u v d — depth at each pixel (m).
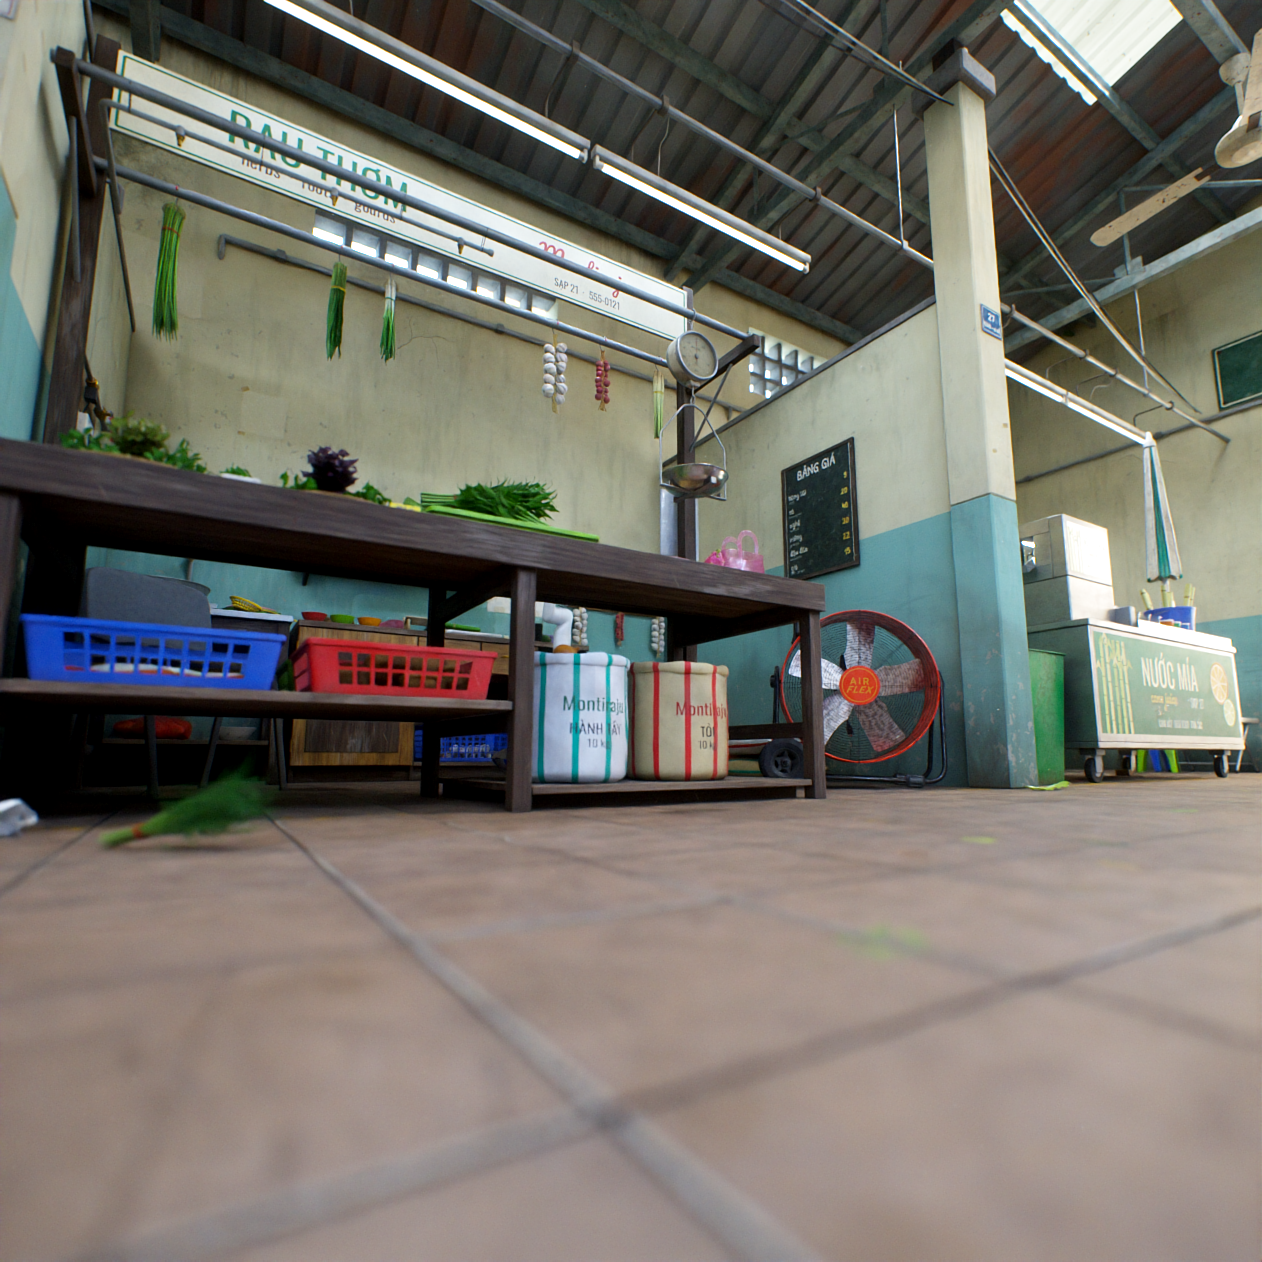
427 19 3.949
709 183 5.061
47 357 2.008
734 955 0.484
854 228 5.567
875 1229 0.203
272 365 3.928
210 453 3.710
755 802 2.064
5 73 1.322
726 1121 0.263
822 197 3.284
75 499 1.299
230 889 0.717
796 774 2.850
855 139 3.943
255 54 3.941
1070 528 3.571
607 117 4.574
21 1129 0.257
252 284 3.922
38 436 1.988
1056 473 7.008
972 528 3.052
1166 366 6.252
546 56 4.184
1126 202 5.668
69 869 0.835
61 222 2.028
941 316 3.265
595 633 4.839
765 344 6.280
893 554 3.460
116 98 2.086
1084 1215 0.210
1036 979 0.431
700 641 2.821
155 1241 0.198
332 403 4.079
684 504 3.089
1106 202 5.406
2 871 0.821
